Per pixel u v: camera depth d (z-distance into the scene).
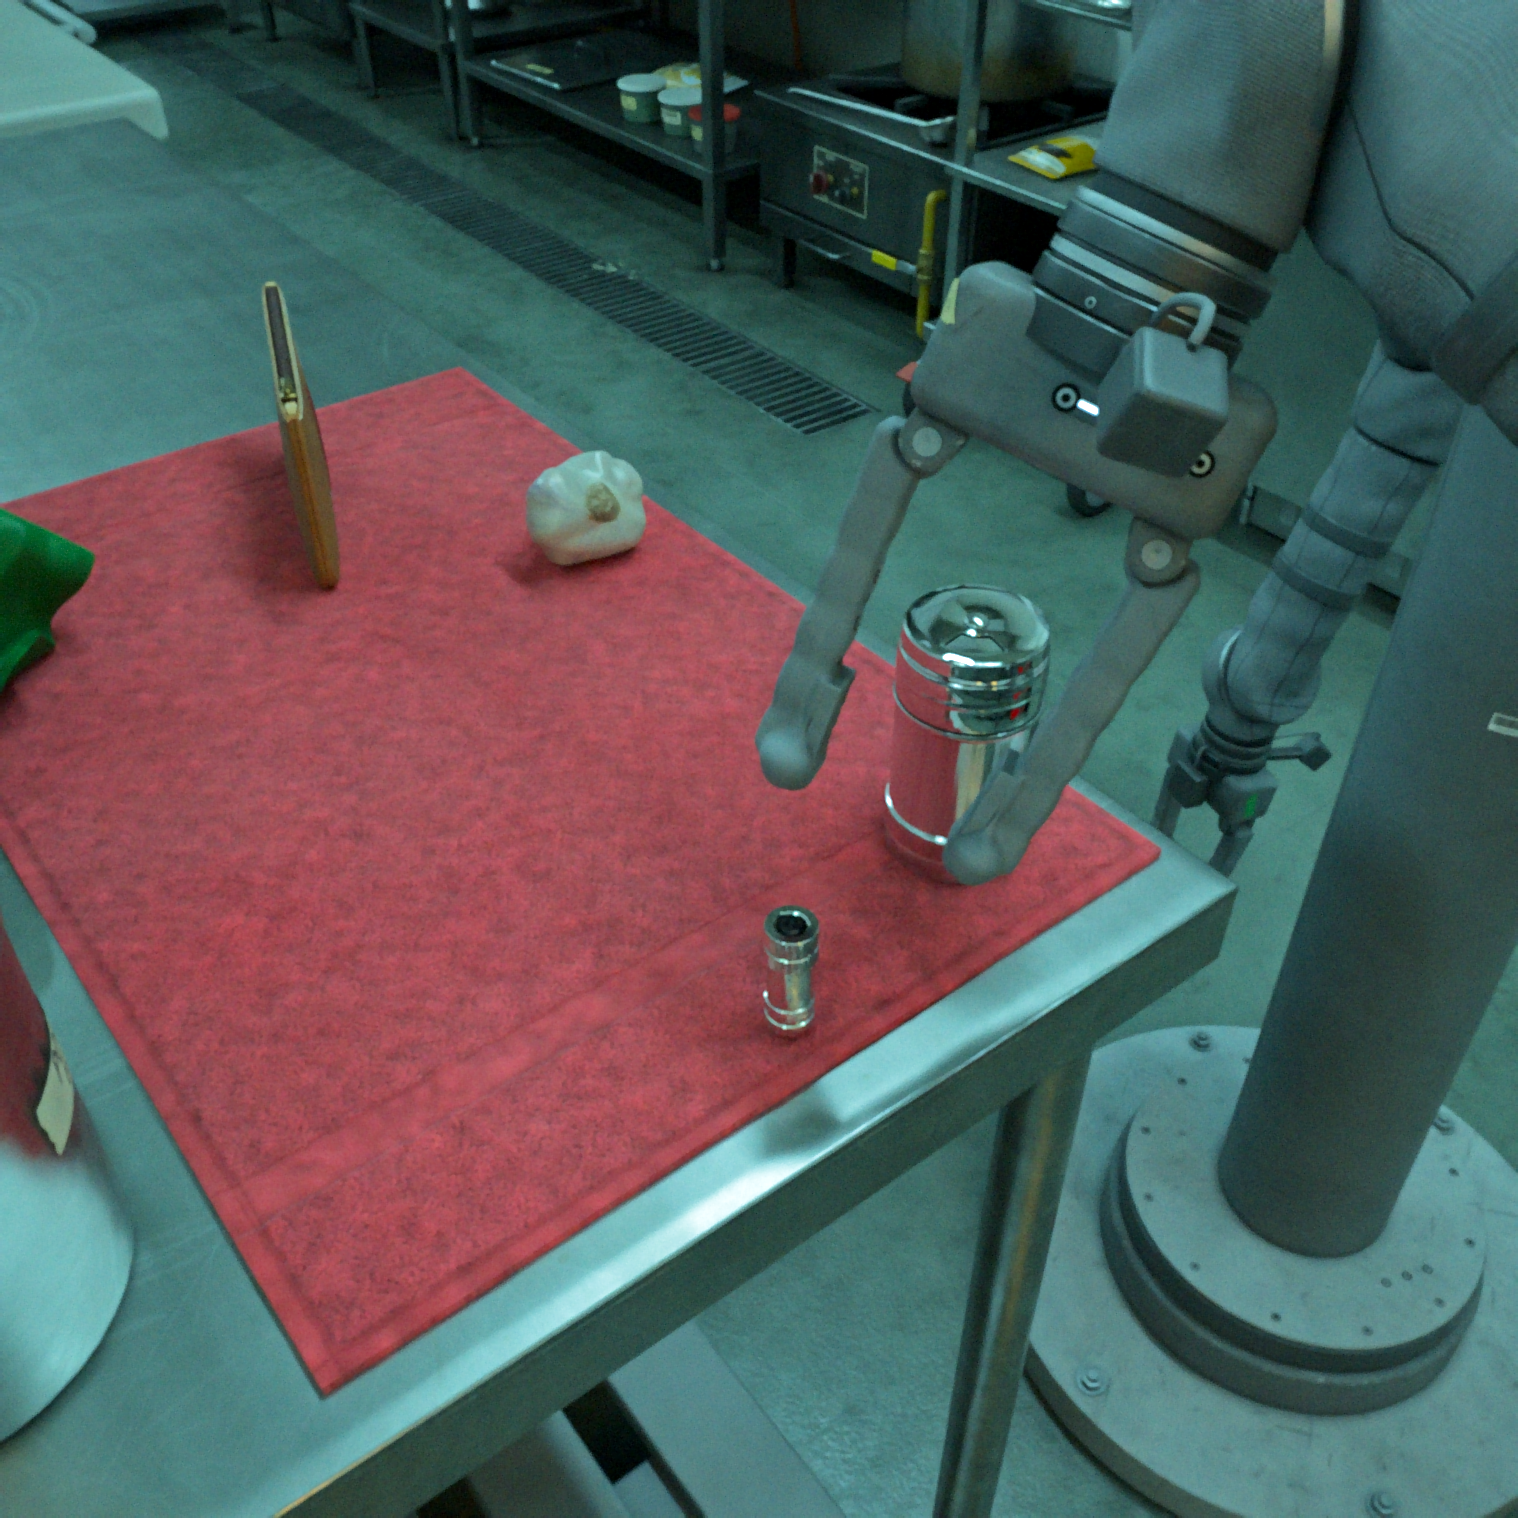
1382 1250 1.295
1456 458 0.894
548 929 0.589
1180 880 0.618
